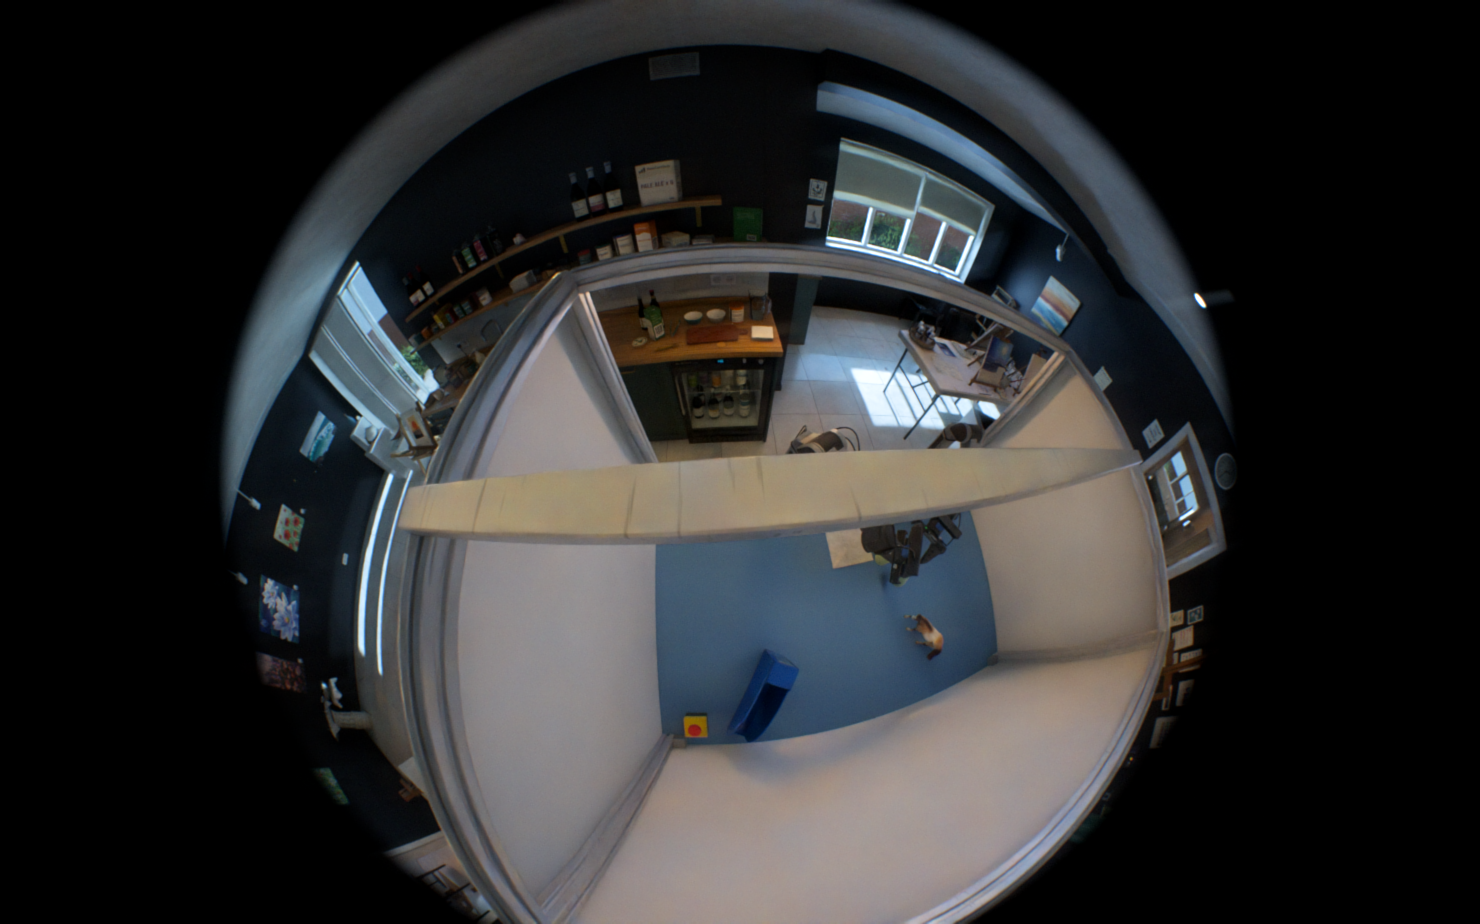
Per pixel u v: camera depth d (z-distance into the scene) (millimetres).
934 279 314
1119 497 219
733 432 2102
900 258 2509
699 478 121
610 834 158
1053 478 116
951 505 112
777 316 1773
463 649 146
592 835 143
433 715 65
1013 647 569
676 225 1146
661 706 677
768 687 707
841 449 575
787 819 242
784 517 112
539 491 119
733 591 858
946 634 729
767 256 320
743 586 865
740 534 114
